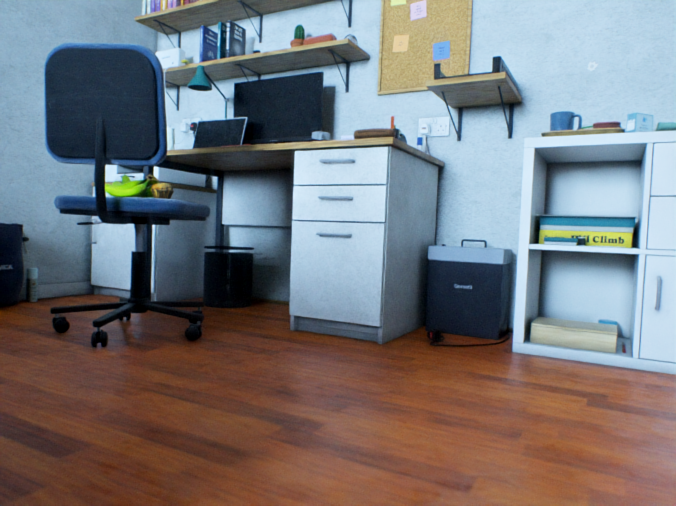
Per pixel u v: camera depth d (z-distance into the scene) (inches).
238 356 62.65
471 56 88.99
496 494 31.32
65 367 54.88
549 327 70.69
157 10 114.24
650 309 63.60
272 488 30.95
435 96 92.20
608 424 44.27
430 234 89.25
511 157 86.17
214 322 84.55
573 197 81.21
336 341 73.62
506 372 60.25
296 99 98.64
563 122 70.33
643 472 35.19
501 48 86.56
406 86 94.46
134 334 72.79
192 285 111.60
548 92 83.21
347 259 74.48
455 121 90.57
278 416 42.97
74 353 60.89
